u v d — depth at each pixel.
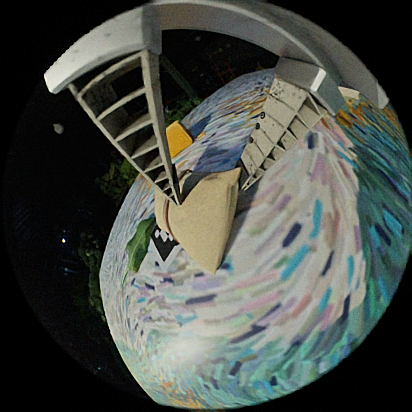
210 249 0.083
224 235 0.082
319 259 0.054
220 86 2.770
